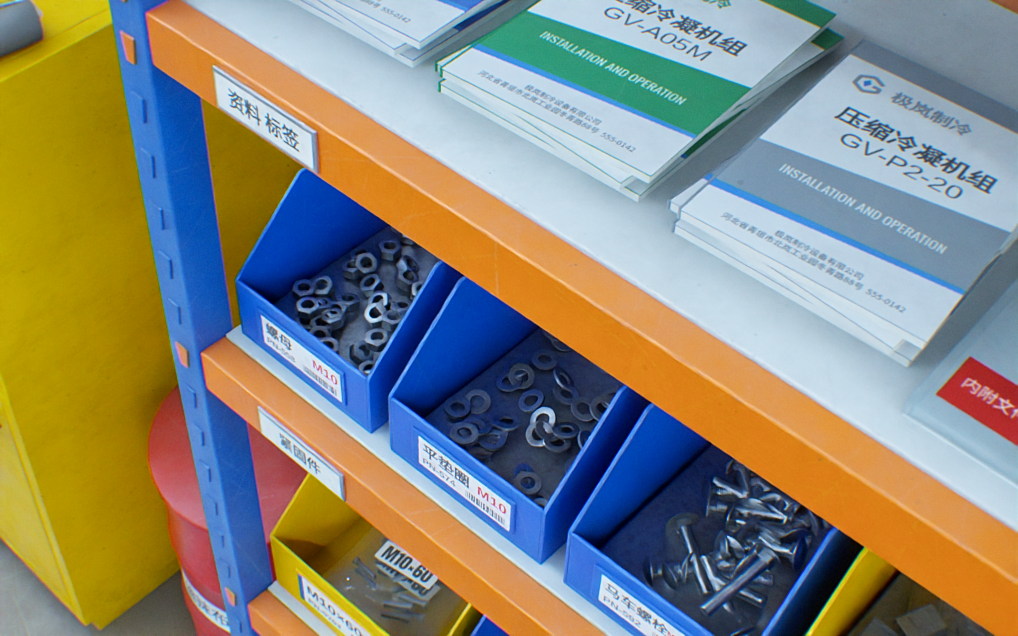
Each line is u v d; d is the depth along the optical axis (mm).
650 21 882
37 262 1512
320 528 1419
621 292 749
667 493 1034
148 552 1942
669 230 781
